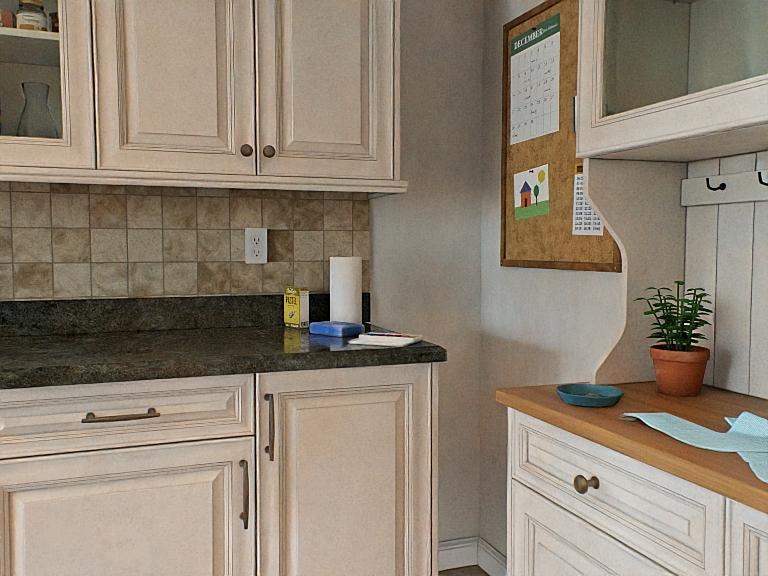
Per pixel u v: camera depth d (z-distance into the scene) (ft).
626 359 5.407
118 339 6.675
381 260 8.253
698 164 5.396
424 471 6.319
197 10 6.333
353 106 6.861
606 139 4.919
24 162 5.943
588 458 4.364
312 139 6.742
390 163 7.024
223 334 7.034
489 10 8.393
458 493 8.756
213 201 7.541
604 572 4.287
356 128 6.883
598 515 4.280
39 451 5.244
